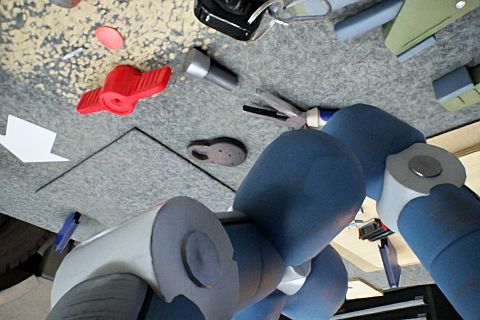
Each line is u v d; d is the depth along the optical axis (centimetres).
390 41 36.4
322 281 8.2
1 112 58.5
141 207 77.9
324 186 6.0
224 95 49.1
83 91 52.1
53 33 44.5
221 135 56.0
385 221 9.1
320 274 8.2
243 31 17.1
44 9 42.1
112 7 40.7
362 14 35.9
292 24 39.4
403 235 8.3
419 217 7.8
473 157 50.4
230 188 68.1
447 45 39.3
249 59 43.8
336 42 40.5
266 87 47.0
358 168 6.6
